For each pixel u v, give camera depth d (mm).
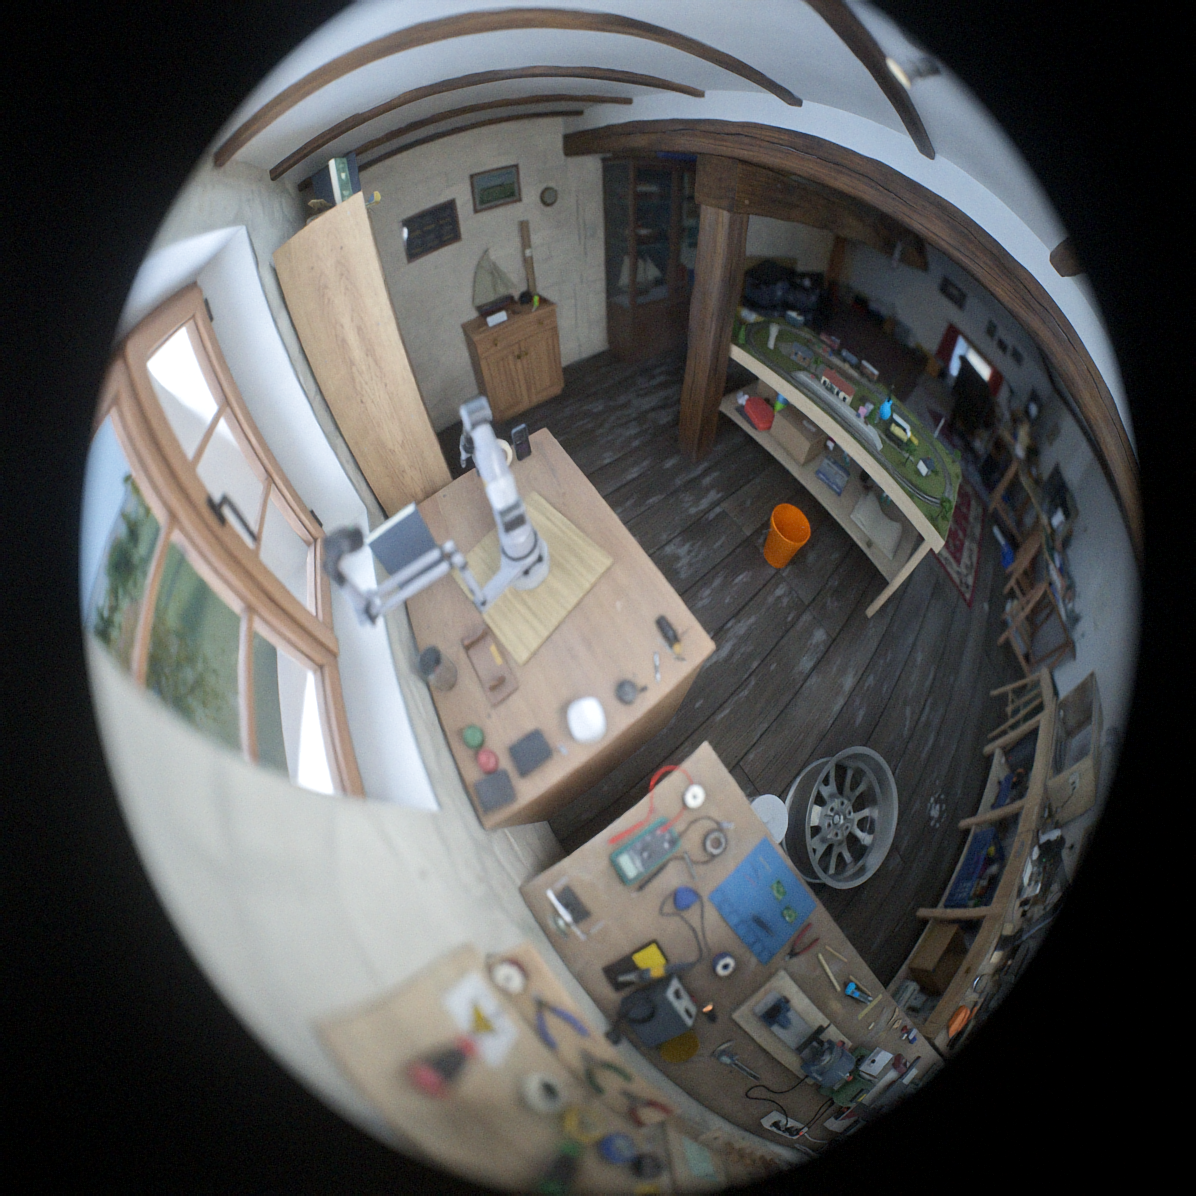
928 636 1690
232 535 358
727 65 398
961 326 3172
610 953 558
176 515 194
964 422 2624
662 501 2280
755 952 523
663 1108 150
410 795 575
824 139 577
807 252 3935
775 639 1783
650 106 1024
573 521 1112
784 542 1789
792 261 3884
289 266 418
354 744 615
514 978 296
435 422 2704
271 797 173
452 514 1147
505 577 899
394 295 1792
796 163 753
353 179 625
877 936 843
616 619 943
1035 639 1371
